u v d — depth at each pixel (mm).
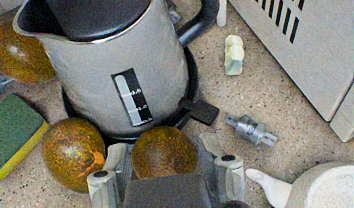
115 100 489
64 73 471
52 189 576
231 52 595
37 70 596
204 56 630
